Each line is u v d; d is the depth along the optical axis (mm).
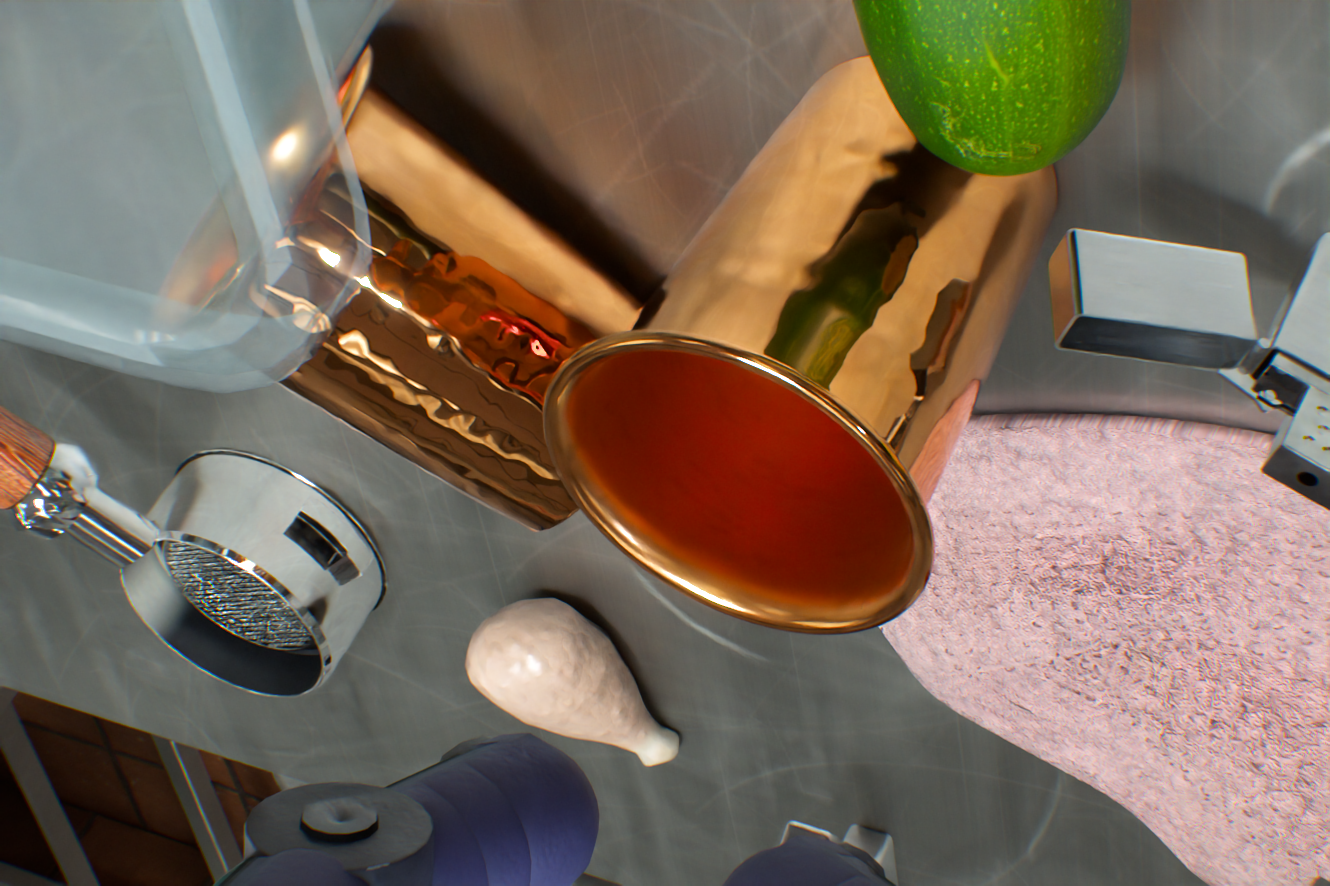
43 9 756
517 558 842
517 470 701
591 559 826
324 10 708
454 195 686
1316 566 689
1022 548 725
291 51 725
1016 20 547
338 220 670
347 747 966
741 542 634
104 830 3285
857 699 819
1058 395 693
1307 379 599
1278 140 608
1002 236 619
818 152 616
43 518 831
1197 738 717
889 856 862
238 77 741
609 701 845
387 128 682
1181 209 633
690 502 636
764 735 853
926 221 605
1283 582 694
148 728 1019
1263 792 714
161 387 859
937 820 845
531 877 181
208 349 835
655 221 711
